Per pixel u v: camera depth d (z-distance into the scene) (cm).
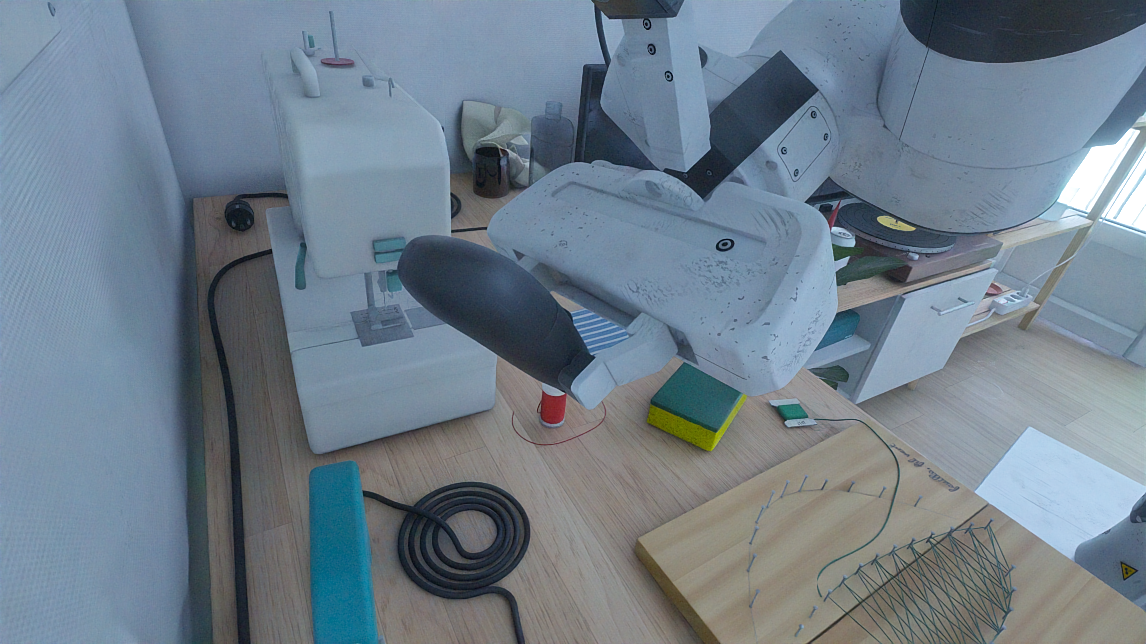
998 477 82.6
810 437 57.7
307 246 46.3
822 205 166.5
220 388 56.6
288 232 67.3
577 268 28.4
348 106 44.5
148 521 34.7
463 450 52.4
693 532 44.9
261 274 75.2
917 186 28.8
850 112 29.5
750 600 40.5
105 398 32.0
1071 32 20.4
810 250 22.3
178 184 91.9
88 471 27.2
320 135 39.5
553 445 53.9
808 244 22.5
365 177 40.9
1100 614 41.9
